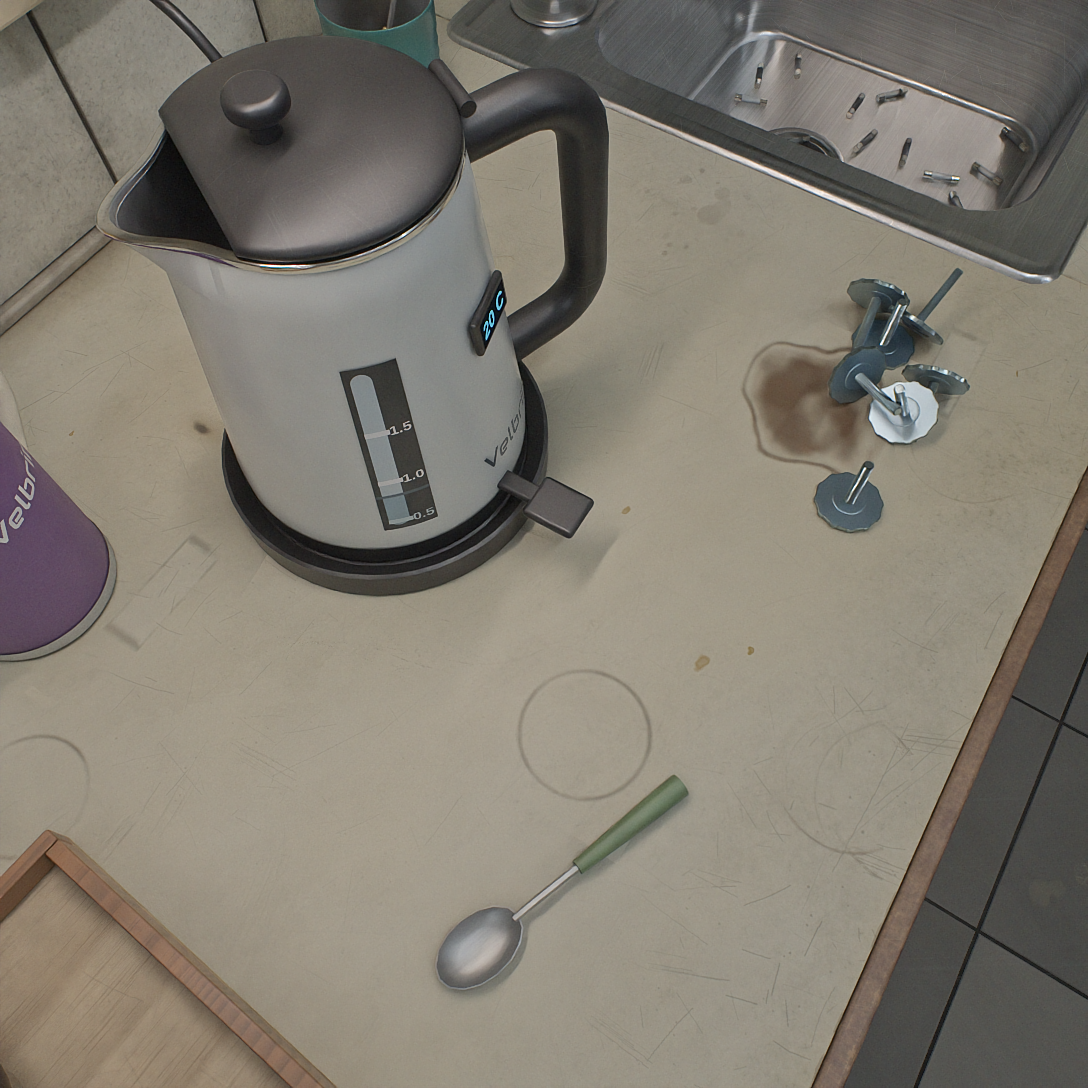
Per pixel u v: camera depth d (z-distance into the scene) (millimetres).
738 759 462
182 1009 408
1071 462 540
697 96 924
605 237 473
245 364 379
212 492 533
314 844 444
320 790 456
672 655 487
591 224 456
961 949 1251
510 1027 409
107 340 583
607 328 587
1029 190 704
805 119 908
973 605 500
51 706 476
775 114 911
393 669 484
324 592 504
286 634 493
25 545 426
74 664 486
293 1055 390
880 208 628
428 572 487
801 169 645
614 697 477
